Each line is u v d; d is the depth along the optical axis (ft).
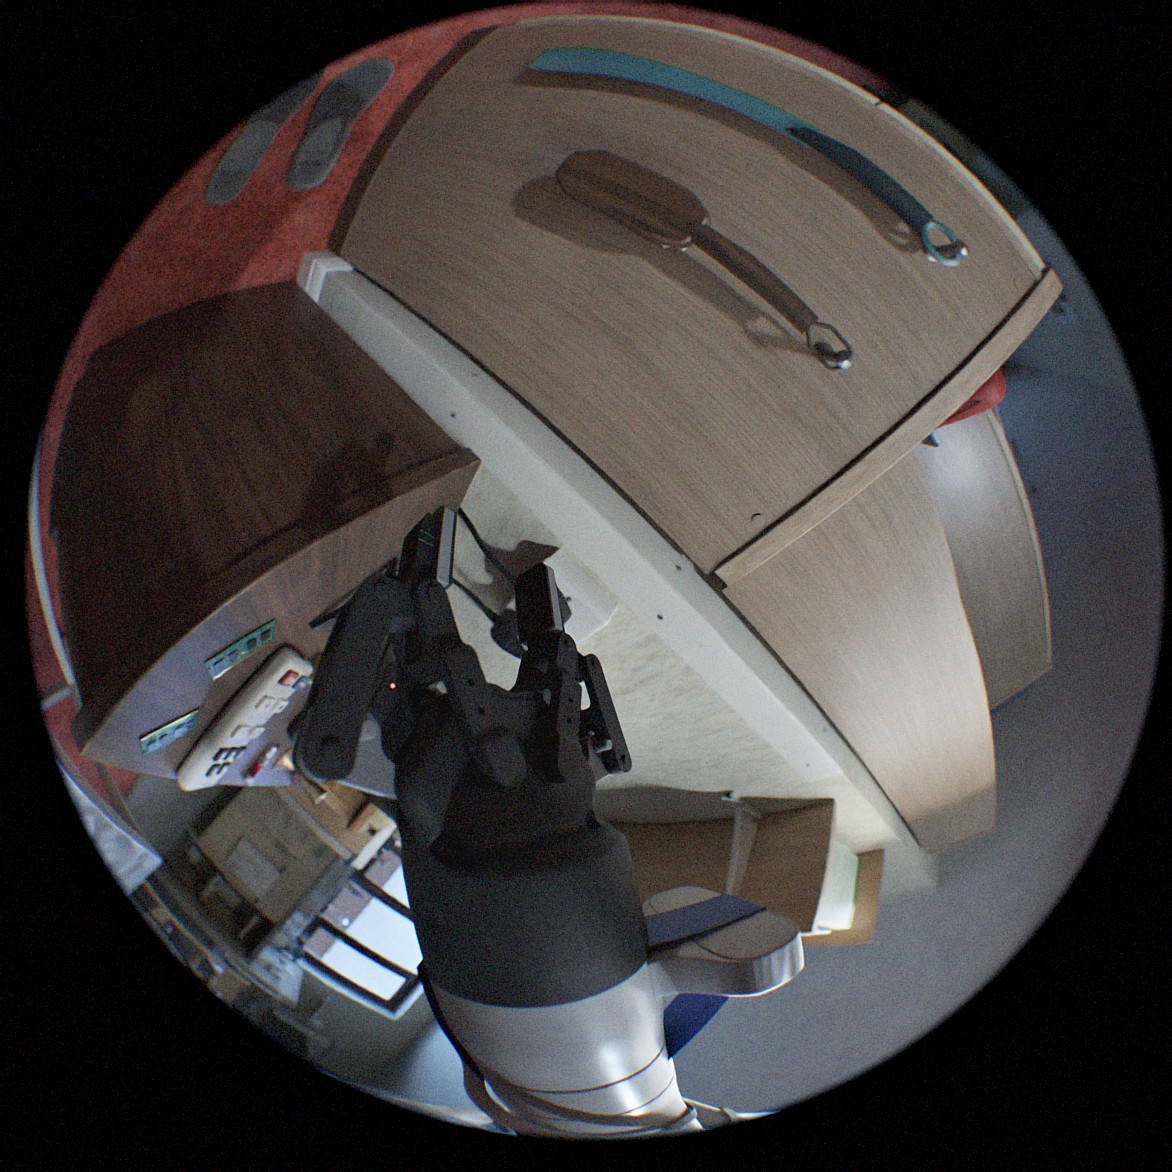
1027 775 1.224
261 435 0.609
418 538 0.382
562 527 1.100
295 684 0.748
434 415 1.093
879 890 1.013
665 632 1.132
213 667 0.429
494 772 0.271
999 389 0.409
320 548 0.617
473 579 1.461
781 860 1.136
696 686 1.207
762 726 1.157
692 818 1.820
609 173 0.442
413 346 0.978
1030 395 3.250
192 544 0.399
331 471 0.713
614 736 0.487
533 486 1.068
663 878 1.547
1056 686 1.399
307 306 0.925
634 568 1.059
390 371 1.075
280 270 0.820
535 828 0.294
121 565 0.233
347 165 0.535
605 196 0.486
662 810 1.907
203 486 0.452
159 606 0.300
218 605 0.394
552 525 1.113
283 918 2.319
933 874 1.367
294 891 2.991
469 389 1.003
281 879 2.968
